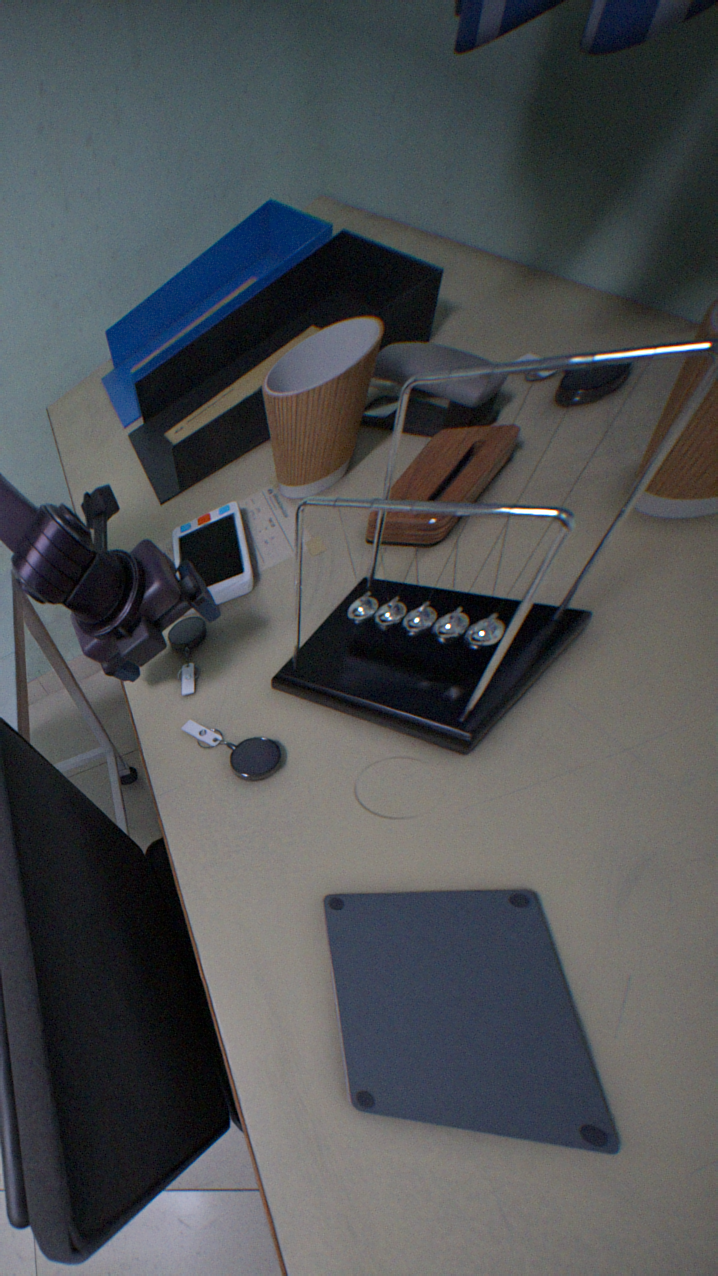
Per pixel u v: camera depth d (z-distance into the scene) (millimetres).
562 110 416
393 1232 255
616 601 323
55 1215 222
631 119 374
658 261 387
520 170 464
